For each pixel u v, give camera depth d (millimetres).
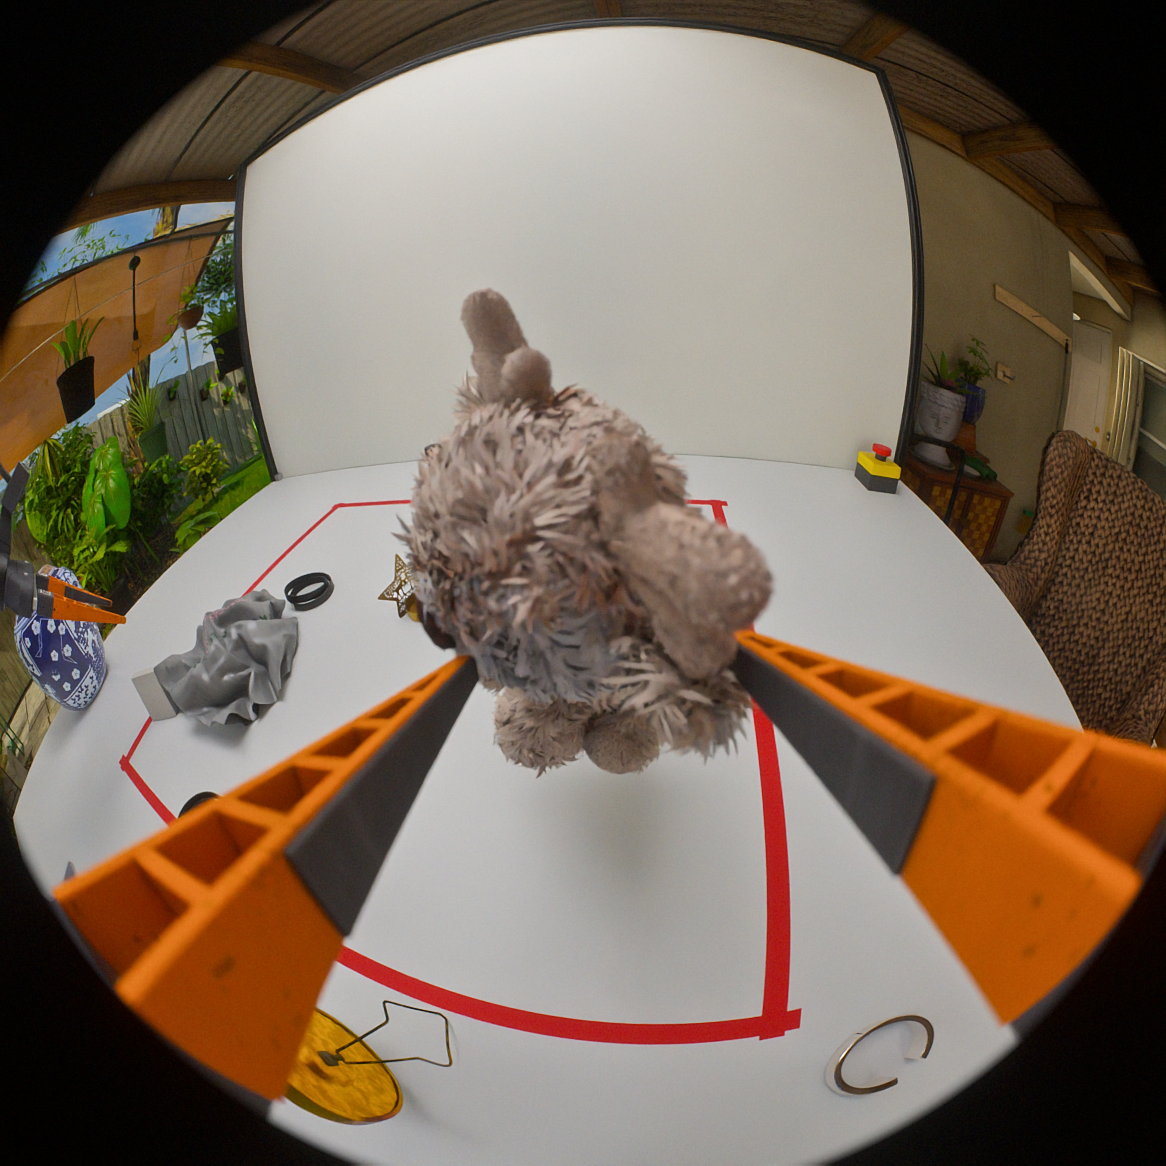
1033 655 272
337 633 389
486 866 207
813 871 183
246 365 681
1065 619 543
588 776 263
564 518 76
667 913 179
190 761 228
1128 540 306
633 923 175
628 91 322
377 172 433
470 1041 102
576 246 549
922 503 592
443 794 250
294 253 532
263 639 316
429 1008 118
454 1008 121
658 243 529
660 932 168
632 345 649
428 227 528
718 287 561
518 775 265
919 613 364
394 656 362
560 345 664
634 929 172
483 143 413
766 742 272
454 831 227
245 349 657
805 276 512
